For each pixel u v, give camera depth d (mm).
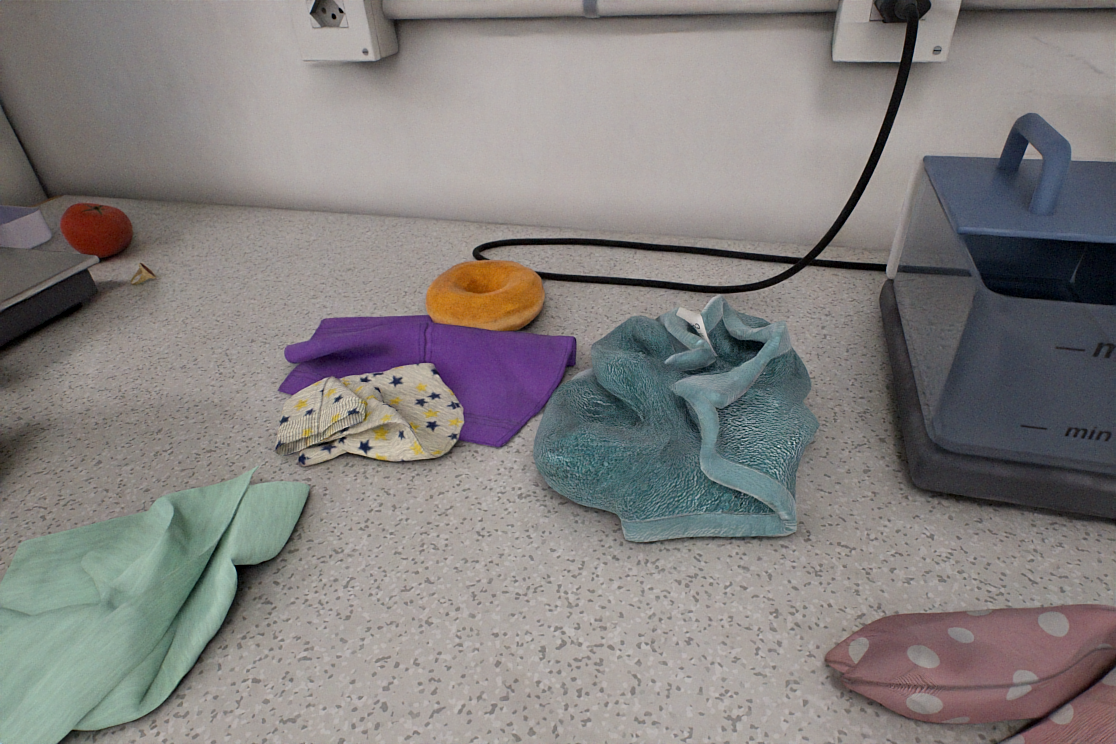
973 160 448
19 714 285
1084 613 266
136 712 292
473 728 285
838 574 342
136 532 385
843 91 590
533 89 668
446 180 755
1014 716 271
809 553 354
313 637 326
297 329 579
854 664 285
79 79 815
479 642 319
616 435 369
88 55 792
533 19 630
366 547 371
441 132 724
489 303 528
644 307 583
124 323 603
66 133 869
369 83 714
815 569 345
